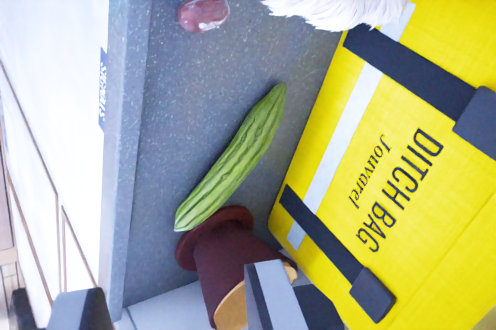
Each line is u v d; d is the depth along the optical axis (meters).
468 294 0.367
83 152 0.505
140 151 0.396
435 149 0.379
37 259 1.041
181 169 0.441
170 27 0.334
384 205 0.433
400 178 0.413
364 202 0.453
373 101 0.424
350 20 0.308
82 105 0.471
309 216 0.522
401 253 0.425
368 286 0.454
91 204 0.518
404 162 0.407
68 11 0.450
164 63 0.352
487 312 0.364
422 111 0.384
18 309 1.653
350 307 0.493
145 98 0.363
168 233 0.496
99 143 0.445
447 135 0.369
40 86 0.642
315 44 0.435
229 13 0.332
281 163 0.534
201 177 0.466
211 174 0.442
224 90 0.406
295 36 0.413
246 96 0.427
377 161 0.431
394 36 0.394
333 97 0.465
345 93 0.451
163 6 0.321
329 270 0.511
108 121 0.366
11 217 1.499
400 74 0.394
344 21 0.307
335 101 0.464
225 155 0.436
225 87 0.405
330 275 0.511
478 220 0.350
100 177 0.465
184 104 0.390
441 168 0.378
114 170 0.377
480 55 0.337
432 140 0.380
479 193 0.354
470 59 0.344
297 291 0.077
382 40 0.403
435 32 0.363
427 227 0.397
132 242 0.470
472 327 0.376
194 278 0.591
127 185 0.392
